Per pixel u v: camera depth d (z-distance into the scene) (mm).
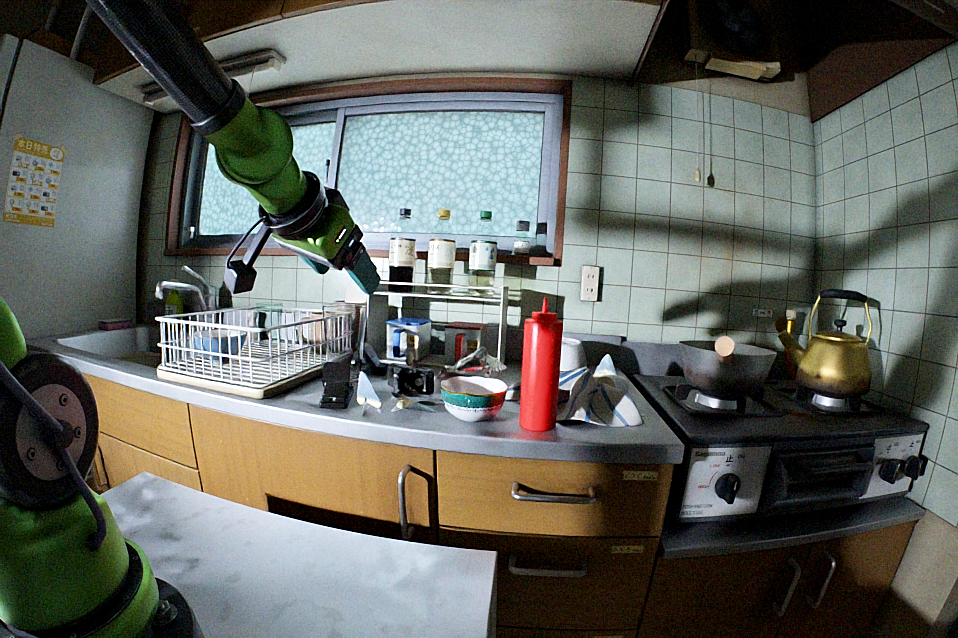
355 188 1106
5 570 64
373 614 280
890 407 690
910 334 650
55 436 106
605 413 638
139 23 115
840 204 901
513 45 859
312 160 1132
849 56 761
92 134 731
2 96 378
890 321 715
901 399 659
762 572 545
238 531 342
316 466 536
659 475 529
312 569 320
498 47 870
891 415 619
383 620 276
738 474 559
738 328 1054
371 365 779
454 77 1000
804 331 1052
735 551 530
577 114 1009
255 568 296
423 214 1111
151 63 139
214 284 1063
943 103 503
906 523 538
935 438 545
